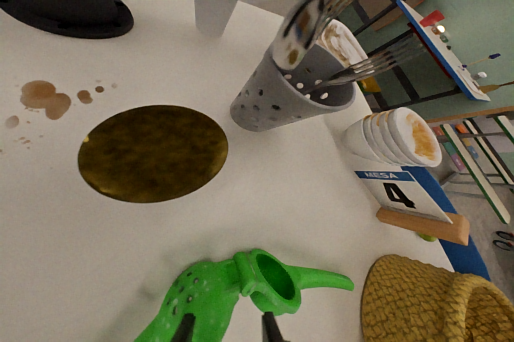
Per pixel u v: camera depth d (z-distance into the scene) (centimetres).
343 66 15.2
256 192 19.9
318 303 18.1
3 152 12.4
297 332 16.2
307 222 21.4
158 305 12.8
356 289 20.8
